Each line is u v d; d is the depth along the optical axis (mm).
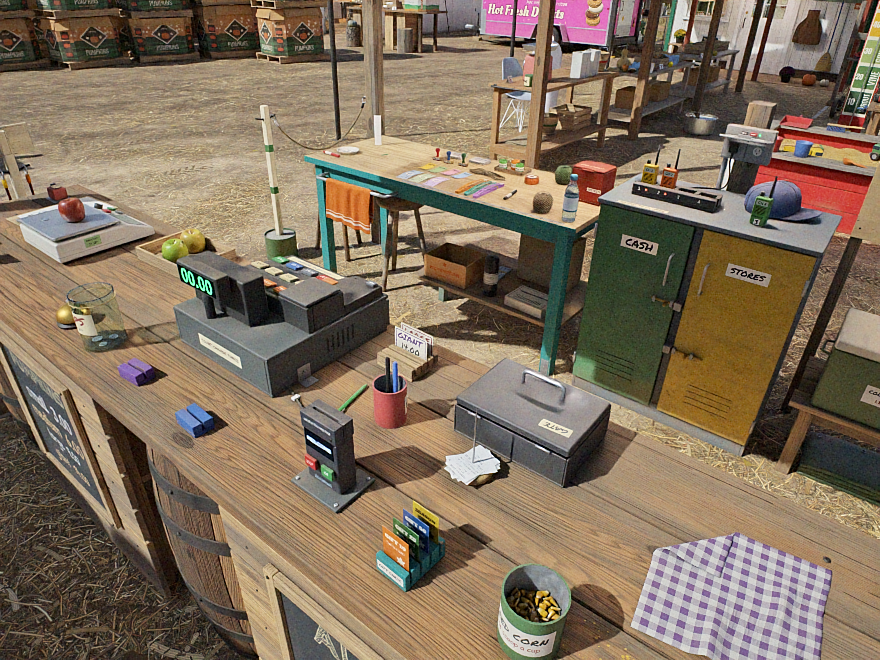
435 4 13799
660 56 7886
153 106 8339
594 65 6010
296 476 1071
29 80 10197
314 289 1334
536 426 1077
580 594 888
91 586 1888
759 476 2372
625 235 2366
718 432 2462
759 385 2270
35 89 9445
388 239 3523
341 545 956
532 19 14864
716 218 2196
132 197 5056
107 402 1257
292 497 1040
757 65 11520
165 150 6353
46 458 2164
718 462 2438
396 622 844
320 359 1356
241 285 1274
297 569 956
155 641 1739
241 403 1260
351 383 1329
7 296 1640
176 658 1697
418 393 1303
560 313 2773
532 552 952
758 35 12400
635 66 7359
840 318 3497
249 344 1271
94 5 11100
